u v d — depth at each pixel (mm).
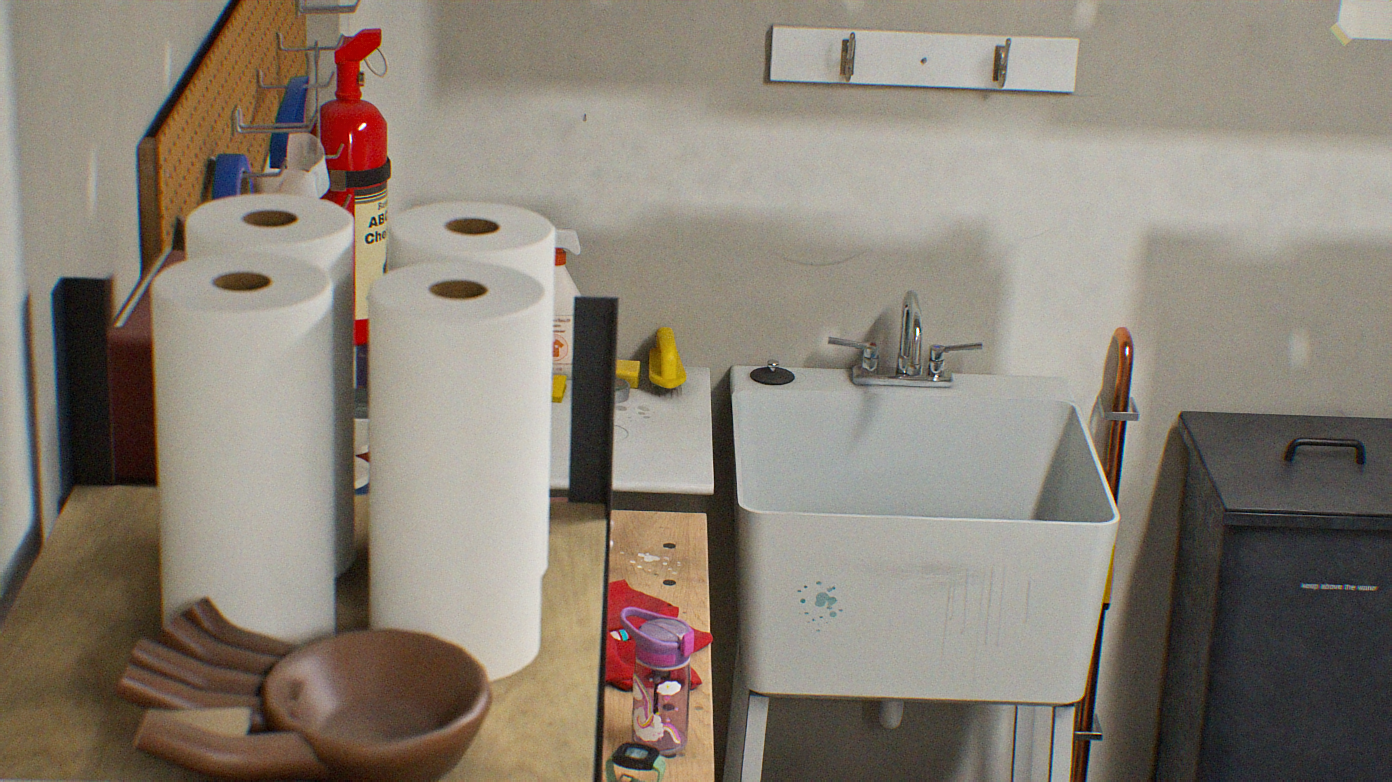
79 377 2181
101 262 2431
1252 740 4416
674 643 3233
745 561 4090
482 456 1858
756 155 4468
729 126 4448
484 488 1868
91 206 2377
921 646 4140
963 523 4046
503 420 1855
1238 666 4362
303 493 1885
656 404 4446
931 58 4389
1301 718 4400
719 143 4459
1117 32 4393
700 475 4183
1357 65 4418
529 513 1905
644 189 4489
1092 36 4396
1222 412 4607
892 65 4393
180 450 1864
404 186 4483
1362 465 4416
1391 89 4434
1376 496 4300
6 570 2097
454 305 1842
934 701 4196
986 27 4388
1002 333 4592
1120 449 4599
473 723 1771
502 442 1861
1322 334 4598
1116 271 4550
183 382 1841
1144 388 4633
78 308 2159
